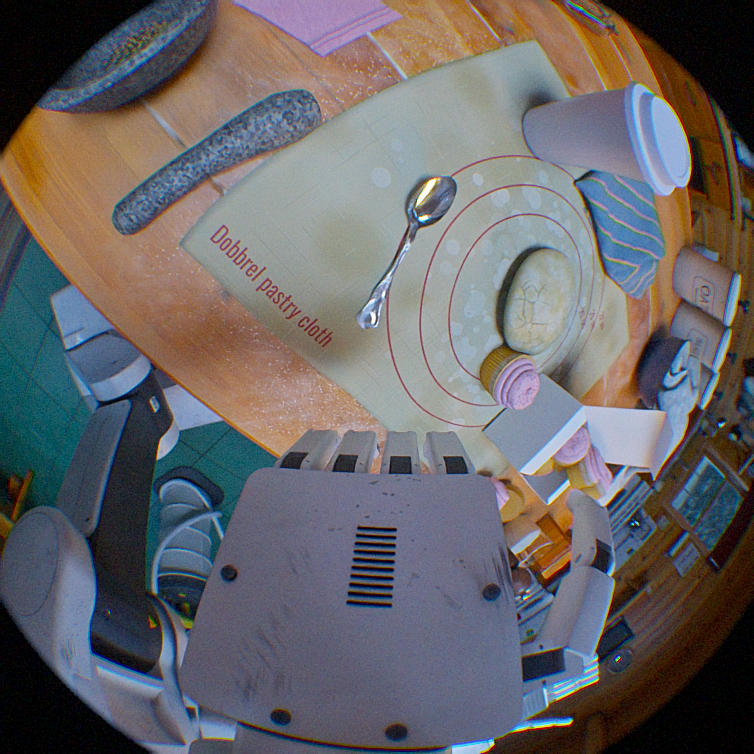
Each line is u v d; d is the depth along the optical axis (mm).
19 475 889
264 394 265
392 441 139
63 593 101
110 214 146
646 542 1970
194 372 232
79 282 157
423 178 214
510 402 301
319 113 144
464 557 71
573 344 375
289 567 70
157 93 110
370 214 218
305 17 109
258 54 122
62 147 91
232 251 198
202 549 1067
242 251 200
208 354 230
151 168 143
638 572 1839
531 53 158
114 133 113
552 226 272
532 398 304
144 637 176
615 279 325
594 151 152
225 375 244
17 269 557
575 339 371
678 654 847
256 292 219
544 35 142
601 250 301
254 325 232
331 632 55
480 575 66
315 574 69
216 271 200
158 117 128
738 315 1173
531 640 2052
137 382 440
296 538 78
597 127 131
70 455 1022
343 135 179
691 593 1239
